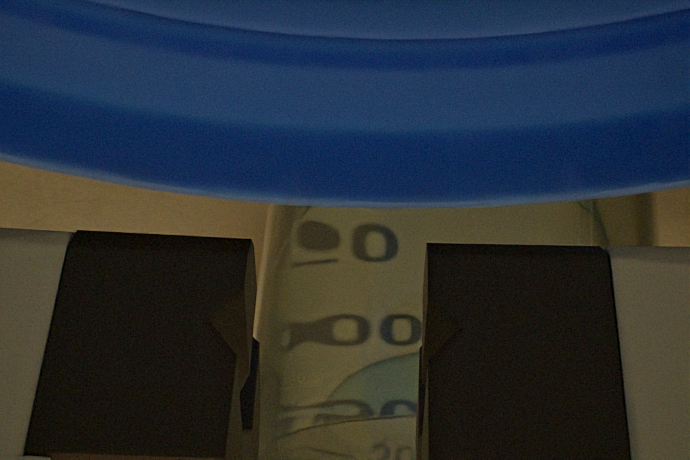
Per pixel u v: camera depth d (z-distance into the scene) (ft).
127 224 1.147
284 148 0.772
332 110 0.776
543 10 0.744
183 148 0.760
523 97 0.765
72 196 1.096
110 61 0.749
